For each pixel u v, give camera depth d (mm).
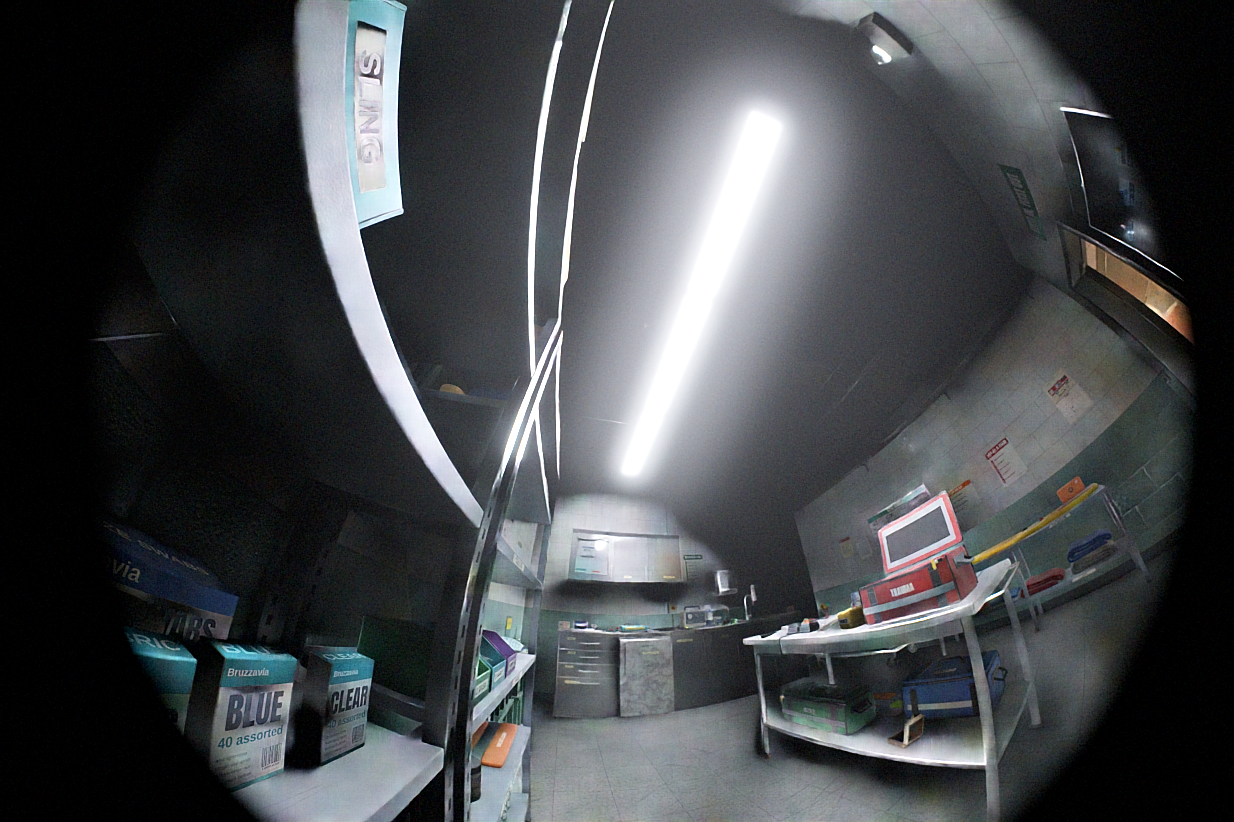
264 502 182
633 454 3127
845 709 638
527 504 1125
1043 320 782
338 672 90
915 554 798
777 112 836
